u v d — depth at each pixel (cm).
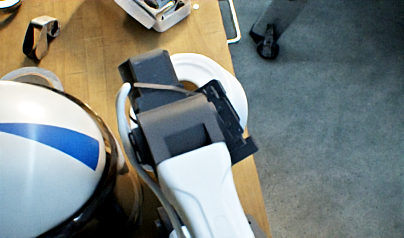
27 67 102.8
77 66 108.2
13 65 108.9
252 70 218.3
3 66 108.9
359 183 194.3
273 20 210.2
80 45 110.6
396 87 212.3
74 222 93.2
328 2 233.1
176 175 57.5
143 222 92.7
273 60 220.2
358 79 214.6
